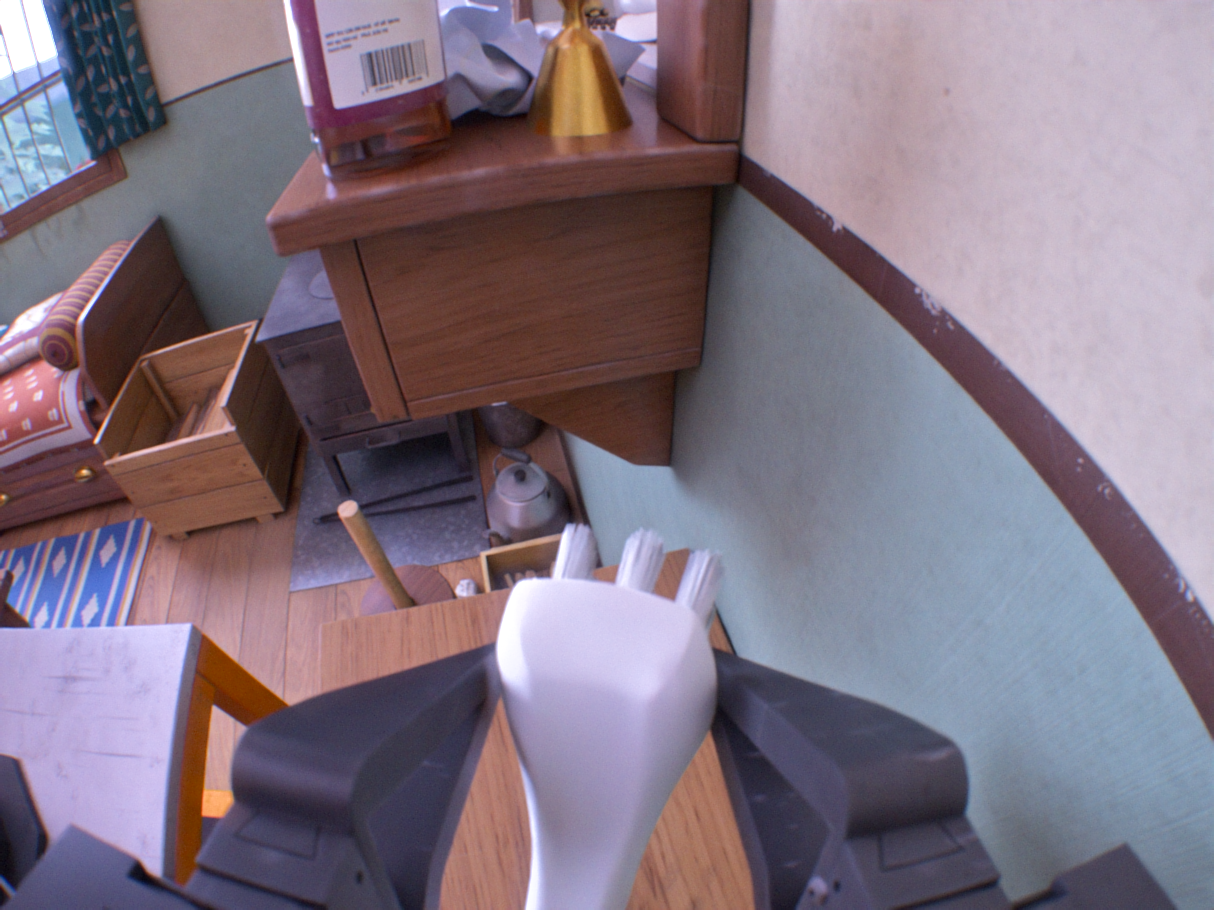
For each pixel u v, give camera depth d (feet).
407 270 0.811
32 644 1.087
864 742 0.230
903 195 0.457
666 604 0.339
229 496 4.072
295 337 3.470
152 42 3.454
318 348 3.561
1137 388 0.268
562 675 0.345
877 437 0.591
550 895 0.377
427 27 0.581
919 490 0.532
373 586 1.842
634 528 2.223
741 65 0.635
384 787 0.223
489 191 0.685
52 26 2.567
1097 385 0.302
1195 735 0.216
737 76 0.645
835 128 0.521
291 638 3.639
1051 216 0.305
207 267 5.367
